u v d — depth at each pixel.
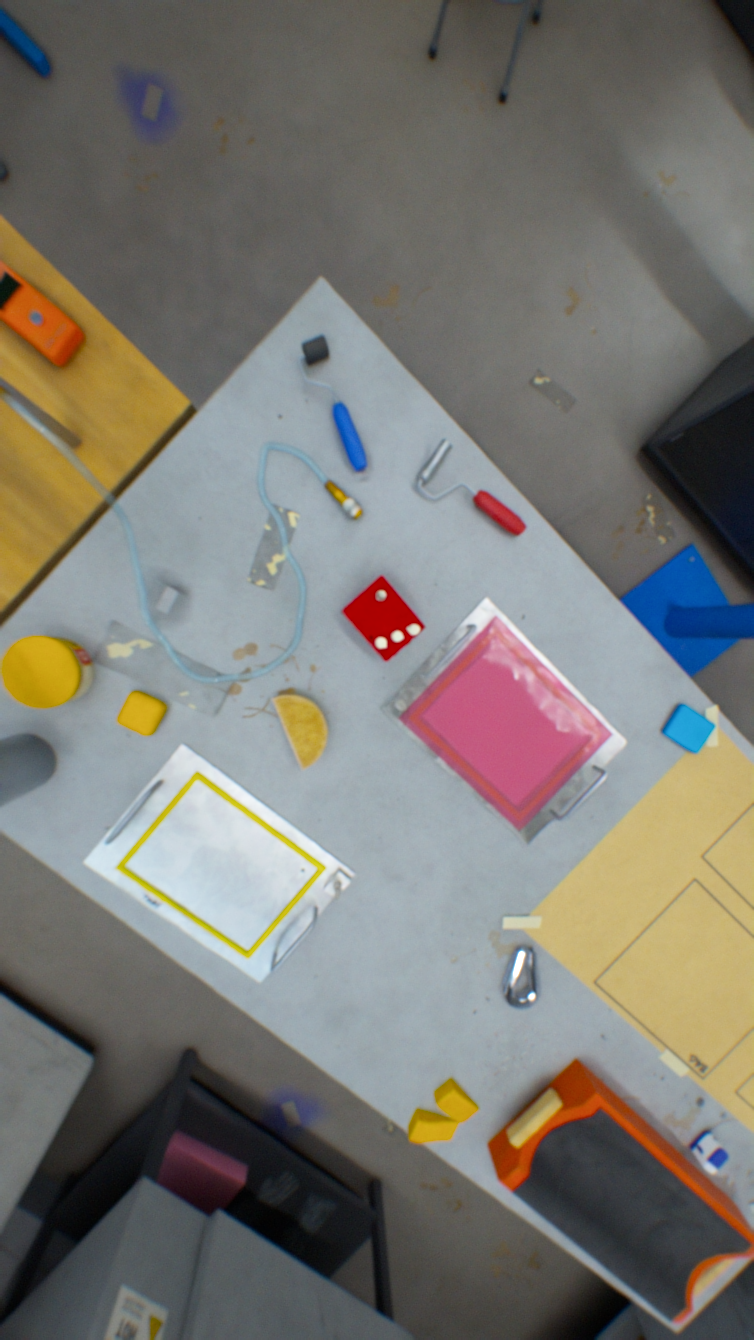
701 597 1.652
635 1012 0.788
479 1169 0.798
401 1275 1.898
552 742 0.707
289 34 1.339
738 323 1.560
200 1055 1.696
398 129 1.394
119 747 0.655
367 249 1.426
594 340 1.523
